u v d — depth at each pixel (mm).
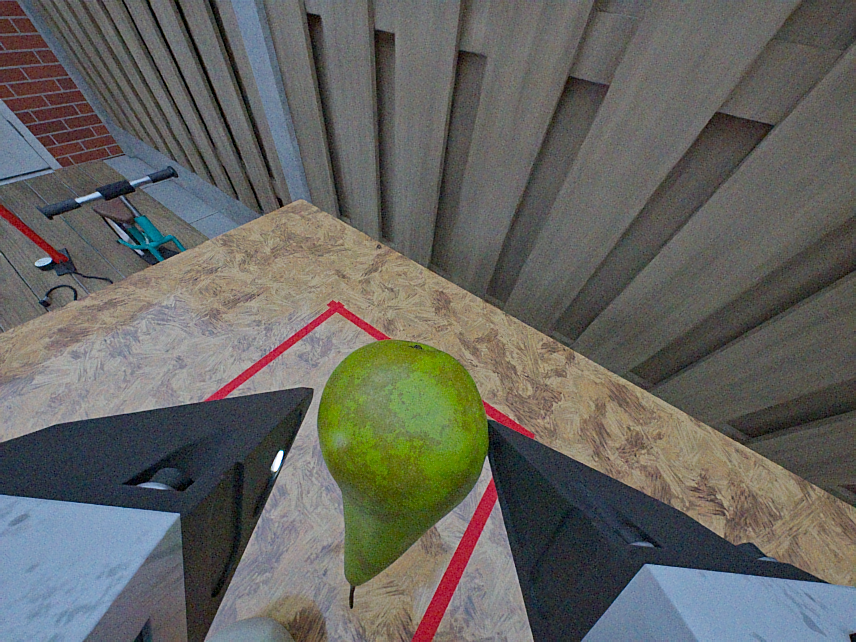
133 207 1008
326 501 272
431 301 445
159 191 1903
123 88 1469
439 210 790
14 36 1588
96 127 1985
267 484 69
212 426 57
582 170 502
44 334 355
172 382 331
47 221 1608
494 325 425
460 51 532
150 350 353
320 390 340
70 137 1917
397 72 588
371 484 75
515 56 460
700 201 463
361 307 425
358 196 899
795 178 369
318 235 523
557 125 514
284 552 247
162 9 905
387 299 439
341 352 374
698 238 465
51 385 317
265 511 263
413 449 73
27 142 1817
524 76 469
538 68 453
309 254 489
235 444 52
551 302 713
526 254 713
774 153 367
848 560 278
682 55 362
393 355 87
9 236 1509
